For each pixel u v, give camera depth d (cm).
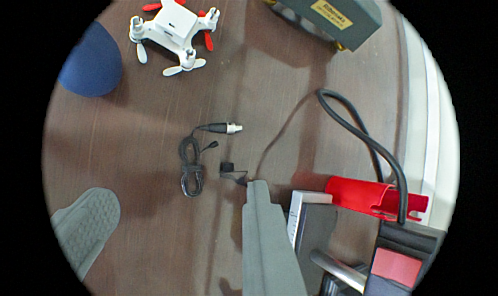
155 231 15.0
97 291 12.7
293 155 21.4
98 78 9.4
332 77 23.9
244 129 18.3
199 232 16.8
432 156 32.4
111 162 13.3
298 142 21.6
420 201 23.5
